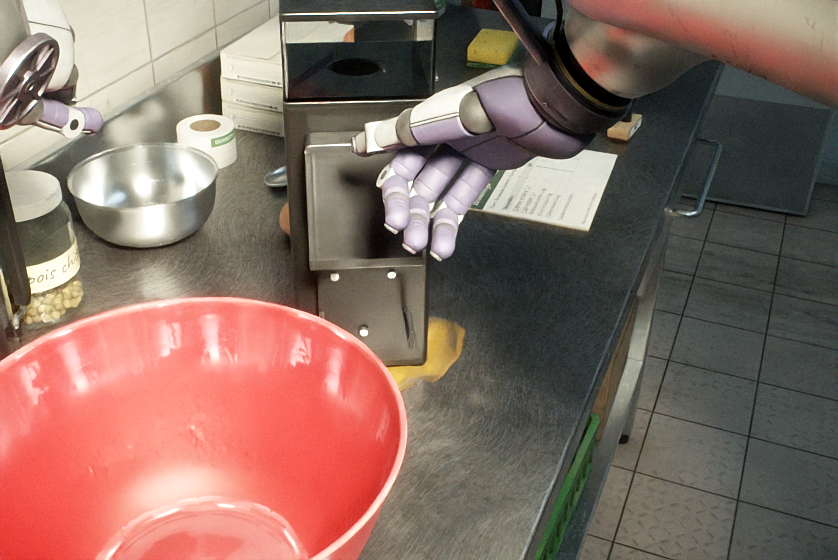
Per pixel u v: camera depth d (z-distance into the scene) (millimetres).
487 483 774
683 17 374
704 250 2852
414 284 844
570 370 899
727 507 1986
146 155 1132
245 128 1337
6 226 812
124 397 723
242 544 711
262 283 1015
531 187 1199
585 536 1618
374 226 754
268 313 715
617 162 1273
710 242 2894
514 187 1198
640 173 1246
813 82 335
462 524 737
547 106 523
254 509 736
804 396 2291
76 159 1102
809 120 2868
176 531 720
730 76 2879
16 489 653
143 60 1227
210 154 1224
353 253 757
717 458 2108
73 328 688
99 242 1081
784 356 2422
